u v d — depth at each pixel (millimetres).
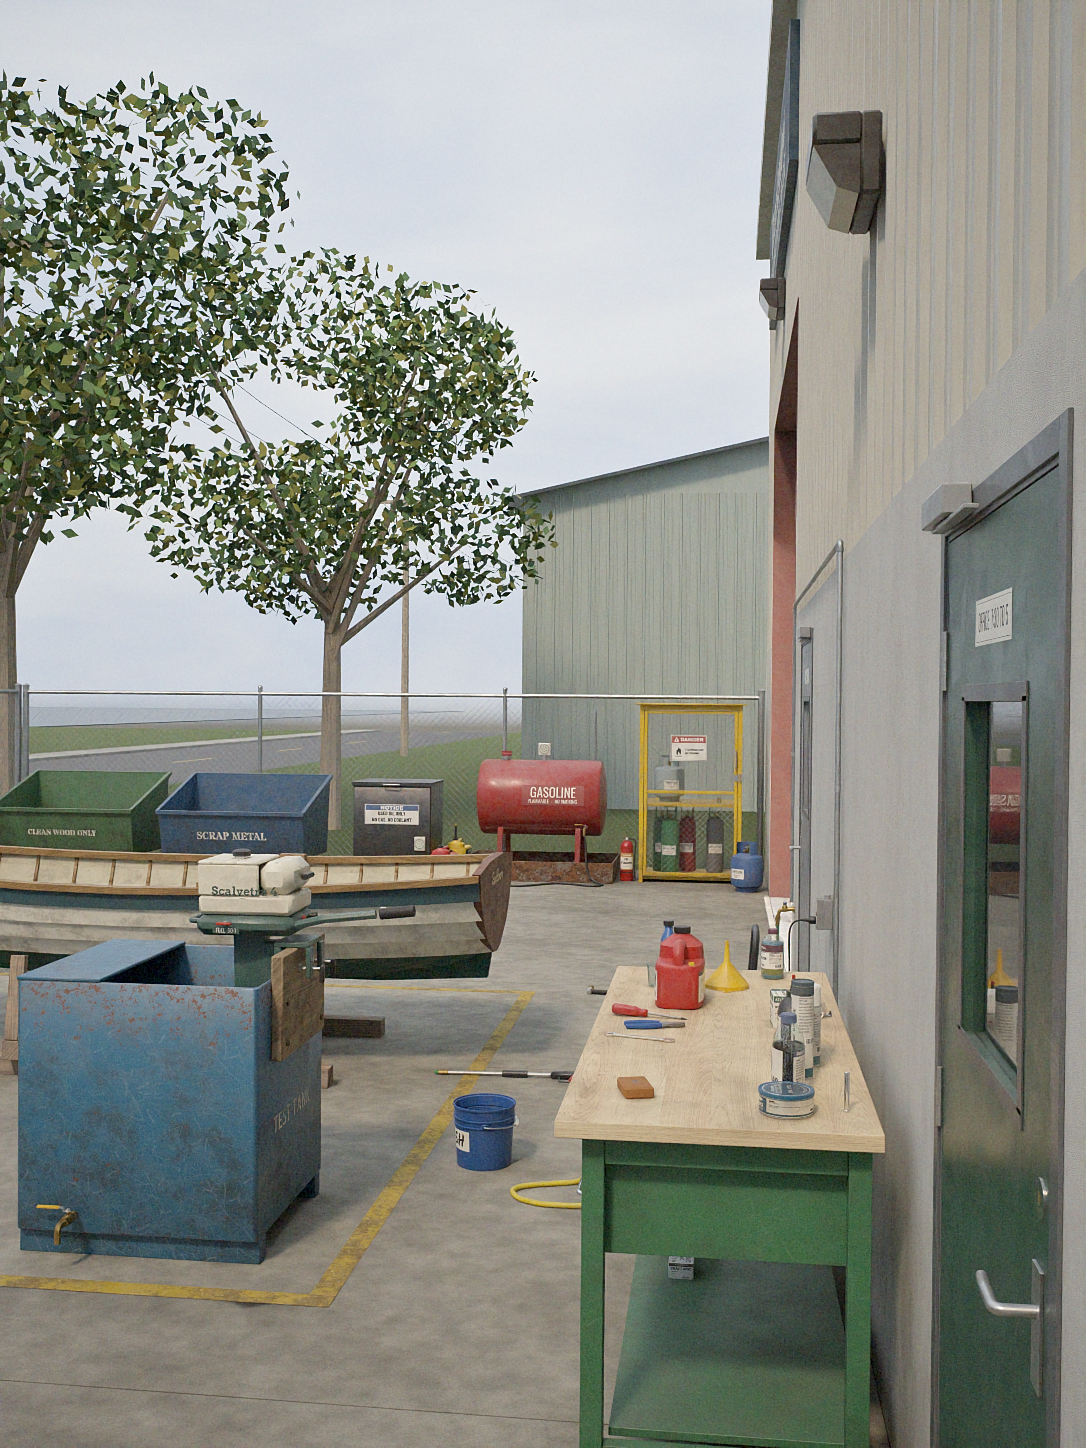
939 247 2851
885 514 3716
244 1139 4420
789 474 12868
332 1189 5139
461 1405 3578
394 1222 4824
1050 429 1788
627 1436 3144
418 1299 4207
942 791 2660
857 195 3913
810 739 6789
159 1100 4454
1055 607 1781
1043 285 1942
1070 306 1718
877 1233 3731
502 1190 5147
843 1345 3556
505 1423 3491
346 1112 6096
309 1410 3546
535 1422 3497
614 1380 3716
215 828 14257
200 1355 3837
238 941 4762
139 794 15330
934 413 2860
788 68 8932
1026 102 2080
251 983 4758
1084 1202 1609
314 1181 5046
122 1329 3991
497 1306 4163
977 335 2402
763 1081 3380
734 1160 3062
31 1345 3888
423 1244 4631
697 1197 3120
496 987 8775
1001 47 2177
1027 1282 1903
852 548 4689
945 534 2642
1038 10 1945
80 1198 4491
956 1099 2495
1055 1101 1724
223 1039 4425
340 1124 5923
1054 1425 1713
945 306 2842
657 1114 3103
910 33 3302
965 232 2609
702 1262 4074
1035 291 1949
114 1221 4477
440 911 6467
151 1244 4494
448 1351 3873
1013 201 2165
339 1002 8298
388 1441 3401
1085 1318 1599
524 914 11769
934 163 3002
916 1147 3001
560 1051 7191
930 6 3066
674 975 4156
